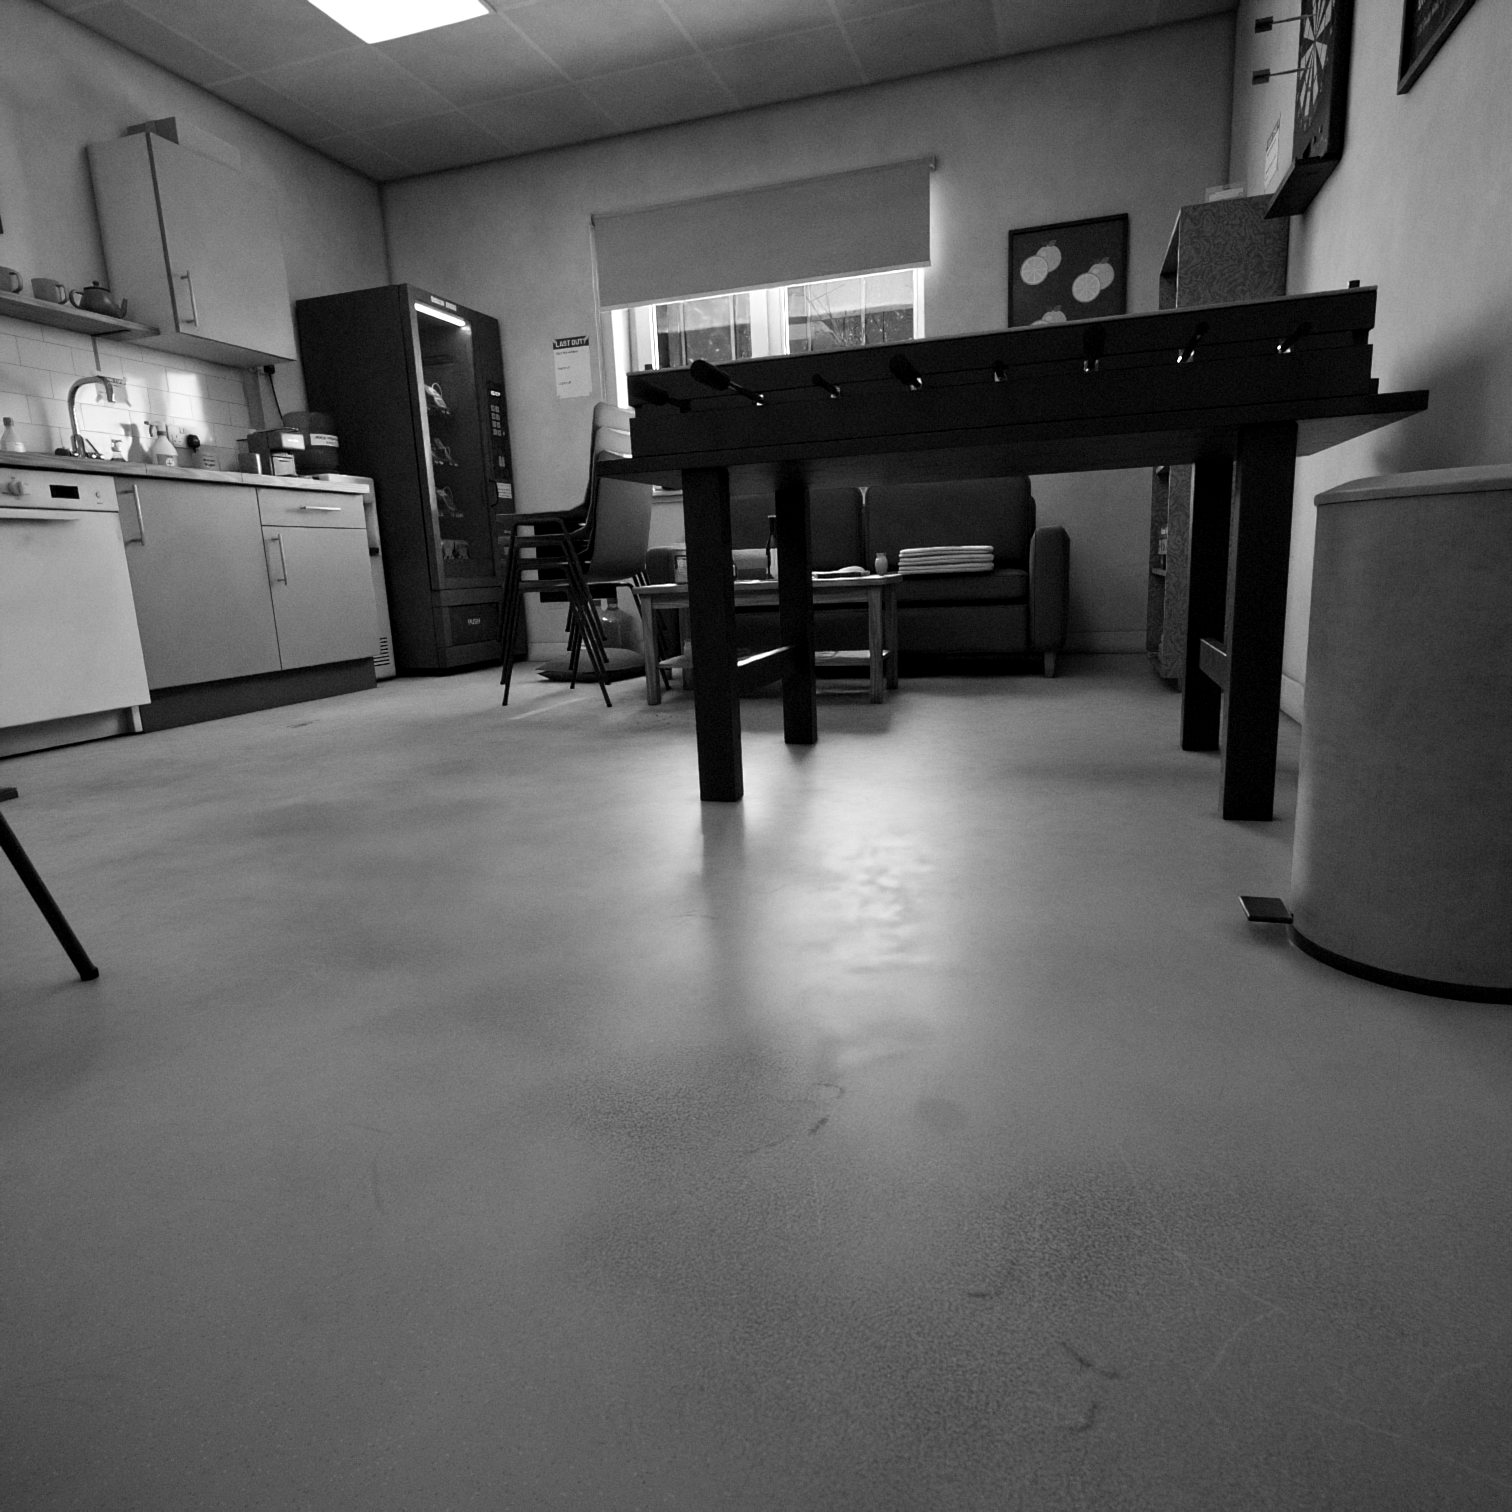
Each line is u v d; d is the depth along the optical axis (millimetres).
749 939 1246
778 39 3902
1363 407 1477
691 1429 541
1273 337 1495
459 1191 760
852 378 1702
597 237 4778
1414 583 959
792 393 1740
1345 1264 642
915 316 4639
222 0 3477
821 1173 762
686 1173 770
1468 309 1538
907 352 1665
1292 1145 771
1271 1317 601
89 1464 536
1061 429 1614
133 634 3198
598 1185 760
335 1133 848
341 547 4125
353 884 1548
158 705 3361
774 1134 817
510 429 5192
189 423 4049
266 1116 881
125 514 3177
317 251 4727
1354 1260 645
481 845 1740
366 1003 1108
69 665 2994
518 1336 613
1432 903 995
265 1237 717
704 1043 979
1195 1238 672
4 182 3338
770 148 4492
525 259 4972
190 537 3414
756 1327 611
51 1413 571
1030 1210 708
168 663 3340
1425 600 954
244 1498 512
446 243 5089
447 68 4009
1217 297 2918
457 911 1400
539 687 4144
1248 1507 483
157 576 3293
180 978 1203
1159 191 4049
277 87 4100
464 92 4213
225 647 3565
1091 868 1463
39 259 3456
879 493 4143
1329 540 1050
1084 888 1378
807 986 1100
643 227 4698
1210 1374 561
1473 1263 637
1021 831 1674
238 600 3617
